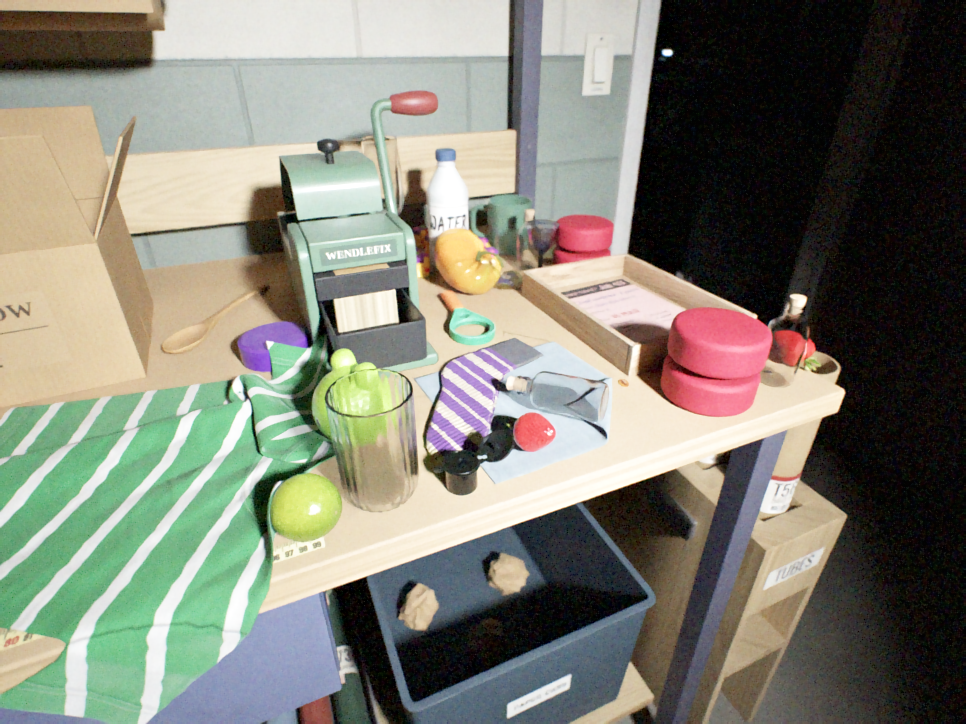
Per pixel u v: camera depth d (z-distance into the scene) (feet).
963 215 4.546
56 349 1.834
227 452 1.616
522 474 1.531
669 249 12.363
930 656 4.041
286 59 2.900
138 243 3.013
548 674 2.688
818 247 5.918
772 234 7.371
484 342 2.220
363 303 2.010
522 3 3.065
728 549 2.414
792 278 6.308
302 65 2.942
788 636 3.167
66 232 1.692
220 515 1.396
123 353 1.937
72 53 2.547
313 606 1.420
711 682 3.093
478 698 2.511
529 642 3.557
